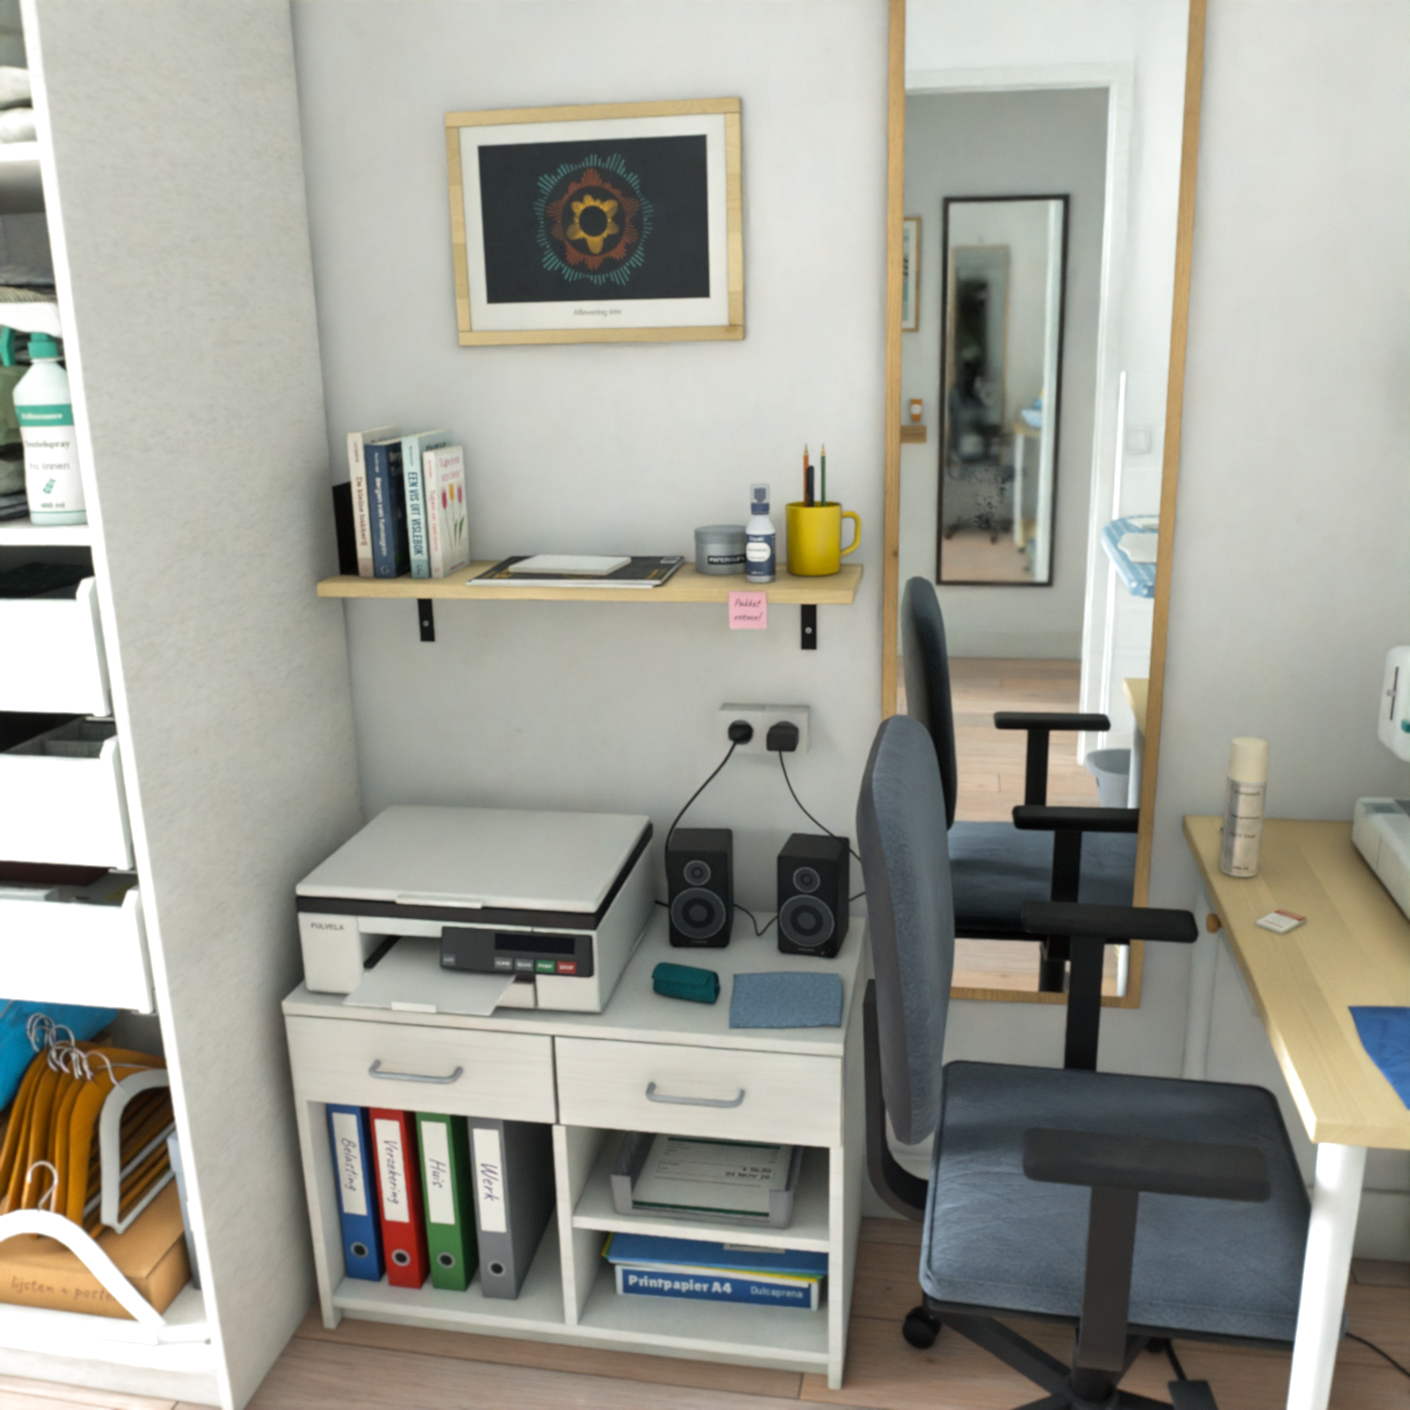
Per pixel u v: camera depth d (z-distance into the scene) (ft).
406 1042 6.085
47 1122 6.782
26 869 6.704
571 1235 6.230
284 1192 6.491
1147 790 6.461
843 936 6.573
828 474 6.402
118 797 5.299
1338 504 6.029
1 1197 6.572
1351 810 6.383
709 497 6.533
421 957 6.124
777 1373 6.298
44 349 4.991
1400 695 5.543
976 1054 7.071
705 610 6.688
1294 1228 4.889
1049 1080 5.876
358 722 7.194
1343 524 6.048
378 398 6.695
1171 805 6.533
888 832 4.470
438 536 6.300
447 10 6.141
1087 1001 6.073
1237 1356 6.315
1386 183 5.650
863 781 4.699
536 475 6.657
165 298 5.313
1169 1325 4.568
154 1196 6.759
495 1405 6.138
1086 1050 6.132
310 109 6.372
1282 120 5.658
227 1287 5.978
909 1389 6.181
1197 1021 6.536
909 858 4.470
